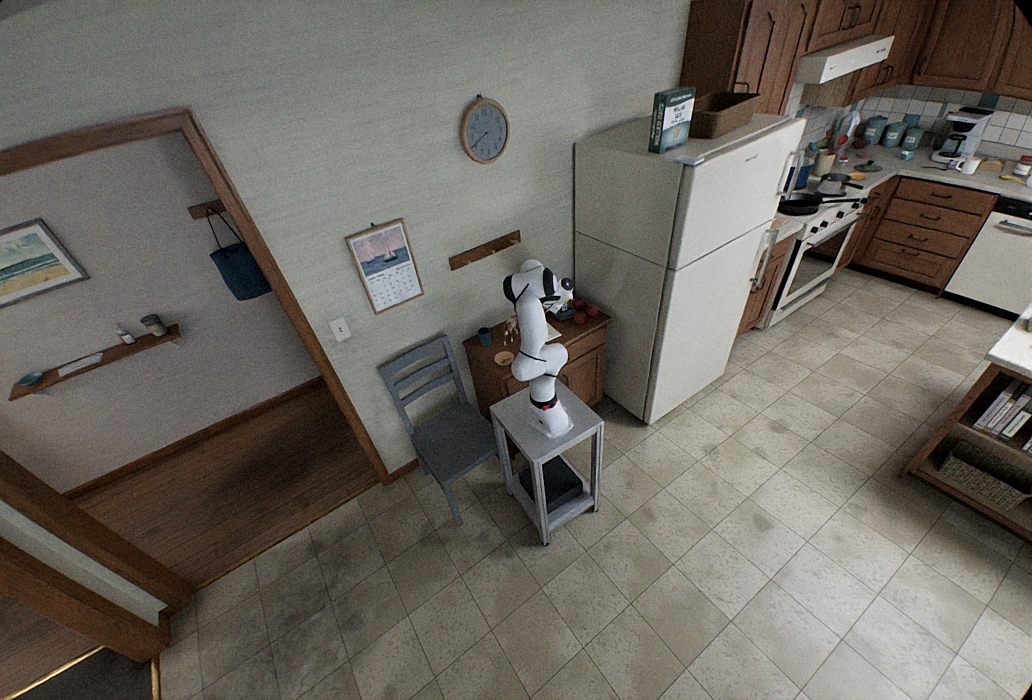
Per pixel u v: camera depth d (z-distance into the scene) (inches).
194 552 99.94
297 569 93.60
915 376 113.76
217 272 108.92
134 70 49.12
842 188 118.30
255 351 123.95
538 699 71.77
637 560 86.28
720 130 75.93
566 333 94.84
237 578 93.88
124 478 119.82
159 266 101.86
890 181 131.83
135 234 96.62
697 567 84.16
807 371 119.38
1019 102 116.45
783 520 89.25
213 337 115.95
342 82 60.63
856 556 82.70
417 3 61.15
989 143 125.68
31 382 94.80
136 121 50.87
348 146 64.84
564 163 88.96
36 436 104.90
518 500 93.72
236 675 79.91
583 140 86.45
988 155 127.04
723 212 78.42
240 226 61.93
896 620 74.33
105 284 98.04
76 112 48.14
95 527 74.82
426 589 86.90
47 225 88.07
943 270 130.19
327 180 65.48
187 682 79.99
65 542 70.03
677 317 88.73
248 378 126.80
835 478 94.94
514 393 91.52
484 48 69.08
